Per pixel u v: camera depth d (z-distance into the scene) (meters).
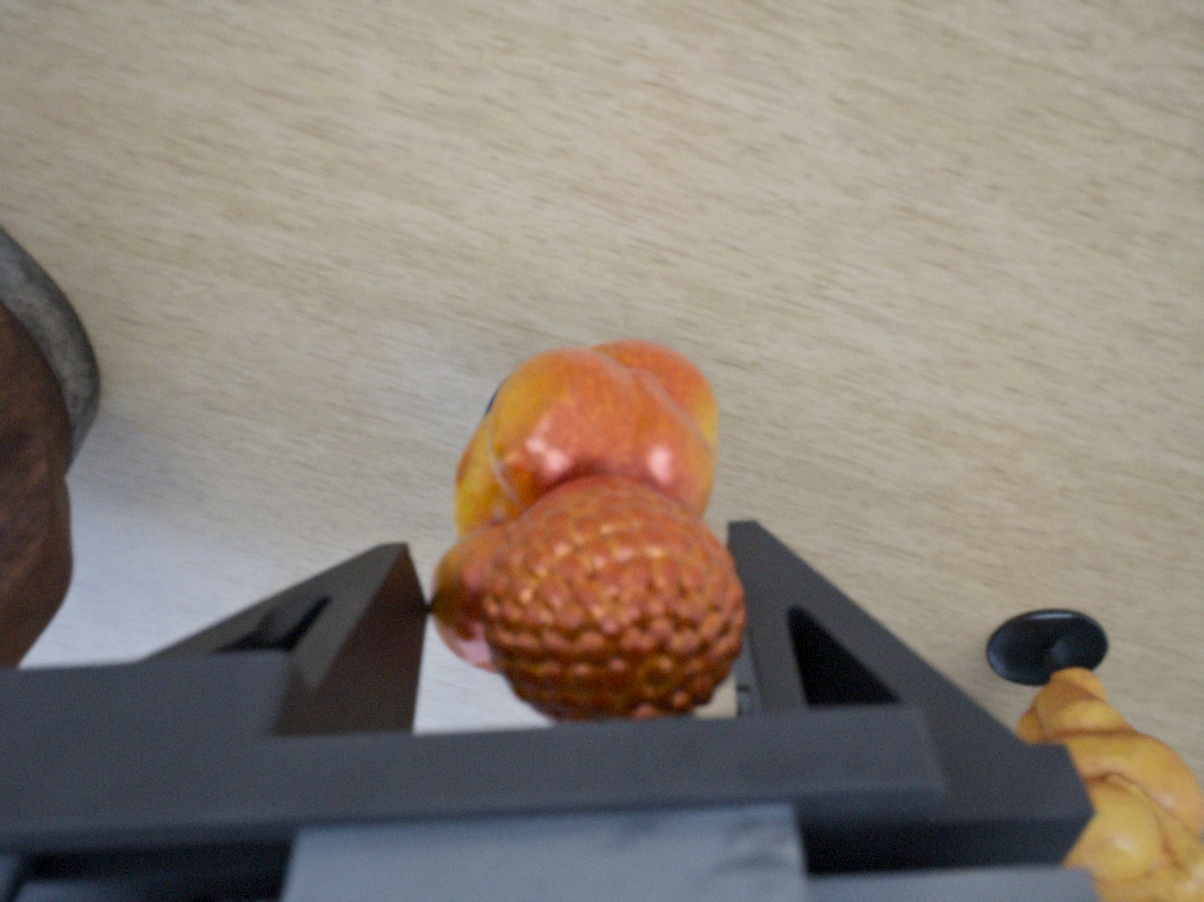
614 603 0.098
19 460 0.220
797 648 0.119
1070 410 0.243
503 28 0.200
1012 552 0.277
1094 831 0.224
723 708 0.344
